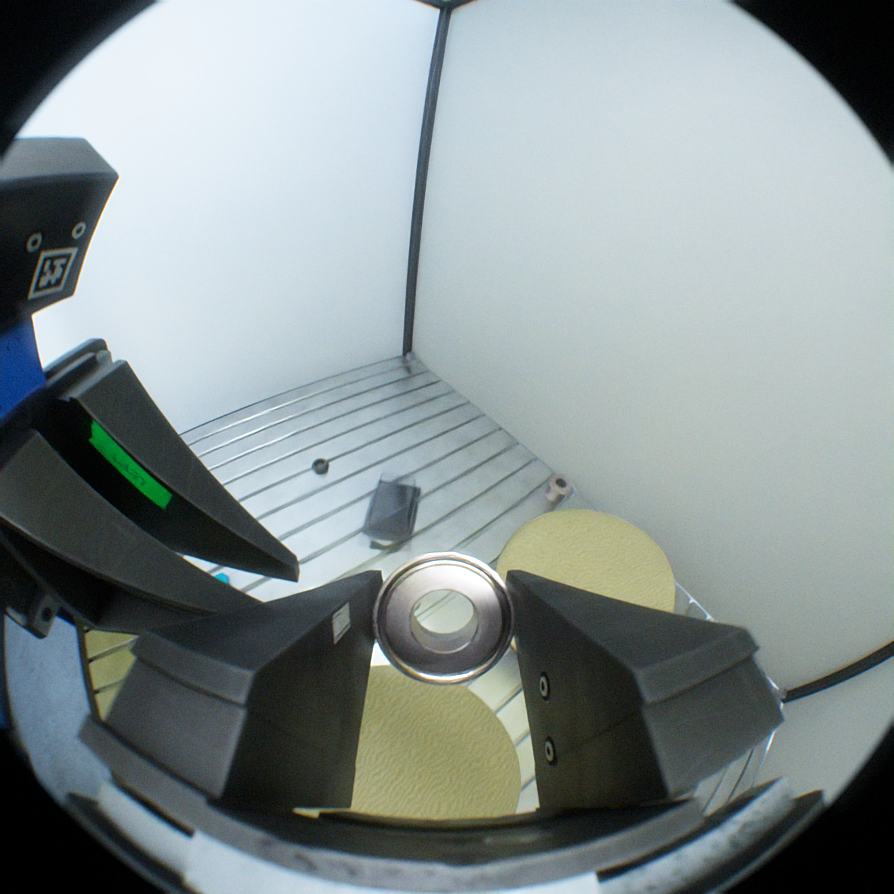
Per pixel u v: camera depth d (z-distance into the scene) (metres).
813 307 0.152
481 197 0.461
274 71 0.201
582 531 0.417
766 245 0.171
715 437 0.323
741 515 0.310
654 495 0.436
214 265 0.407
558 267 0.422
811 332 0.165
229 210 0.358
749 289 0.215
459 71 0.309
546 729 0.052
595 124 0.243
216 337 0.497
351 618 0.072
